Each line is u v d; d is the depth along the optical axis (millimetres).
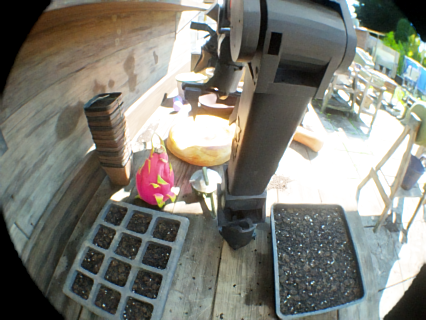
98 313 188
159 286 256
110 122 356
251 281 312
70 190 342
